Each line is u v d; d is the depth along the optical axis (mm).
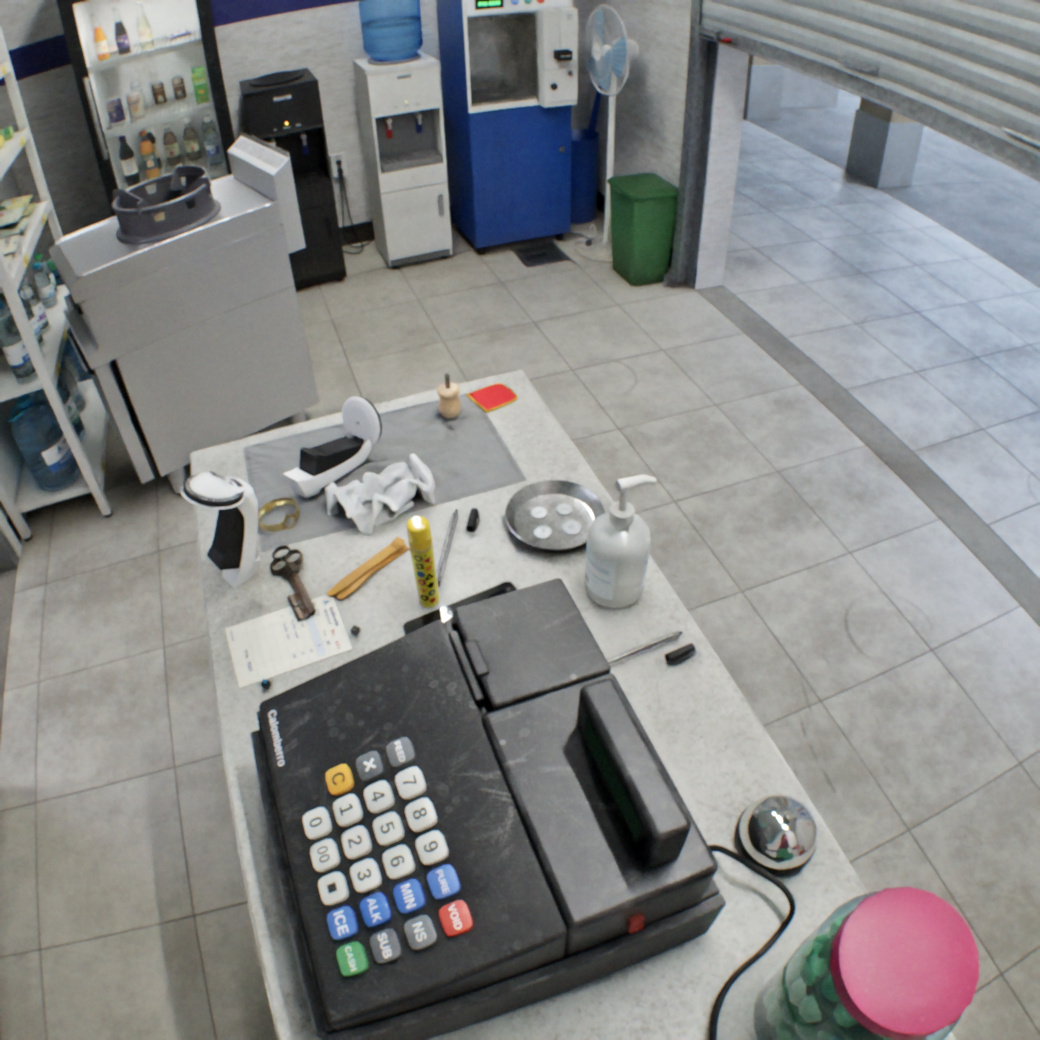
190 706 1950
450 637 720
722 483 2472
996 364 2953
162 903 1566
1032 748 1710
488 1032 616
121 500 2551
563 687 675
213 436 2472
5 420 2451
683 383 2878
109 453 2748
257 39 3049
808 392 2817
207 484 901
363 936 562
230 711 872
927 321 3202
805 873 702
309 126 3039
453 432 1222
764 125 5360
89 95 2416
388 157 3364
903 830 1605
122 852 1652
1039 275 3600
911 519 2317
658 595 970
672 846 525
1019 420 2672
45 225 3247
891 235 3883
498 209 3560
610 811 585
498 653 699
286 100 2928
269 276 2273
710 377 2901
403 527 1076
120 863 1632
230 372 2379
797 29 2108
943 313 3259
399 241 3551
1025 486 2405
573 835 572
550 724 644
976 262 3674
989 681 1868
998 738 1743
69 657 2072
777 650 1998
